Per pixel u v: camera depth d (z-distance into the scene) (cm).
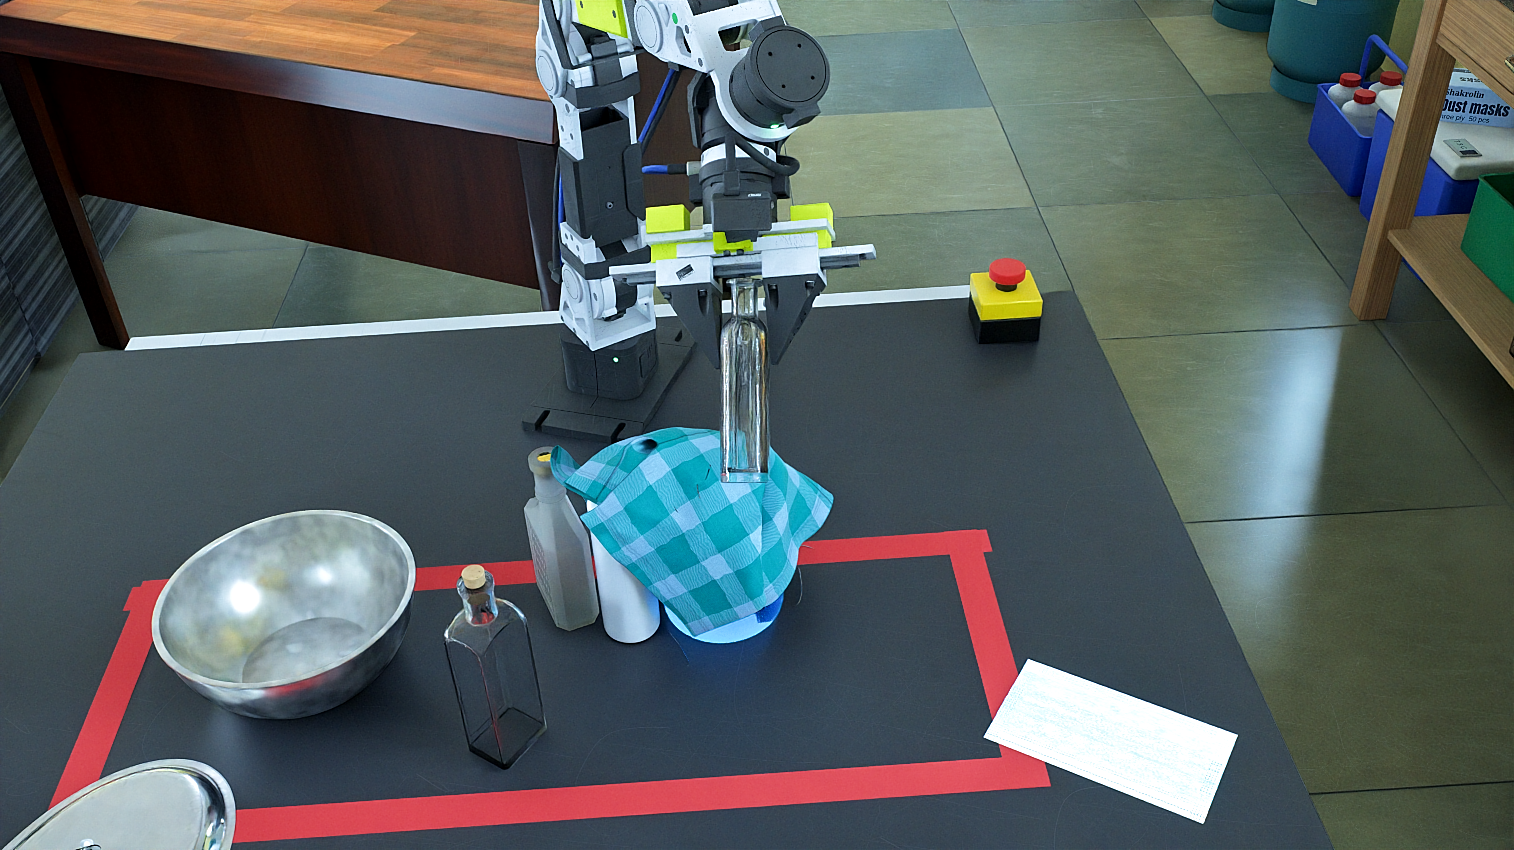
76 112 284.1
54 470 144.8
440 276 330.6
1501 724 211.2
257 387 155.6
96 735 115.5
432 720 115.5
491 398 152.2
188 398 154.4
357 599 125.3
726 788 108.8
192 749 114.0
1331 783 203.6
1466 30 252.8
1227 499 255.3
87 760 113.4
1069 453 140.8
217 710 117.3
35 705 118.5
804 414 147.7
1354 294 302.0
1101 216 341.9
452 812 107.9
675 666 119.4
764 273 104.3
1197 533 248.2
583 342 146.7
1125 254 326.9
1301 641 226.4
